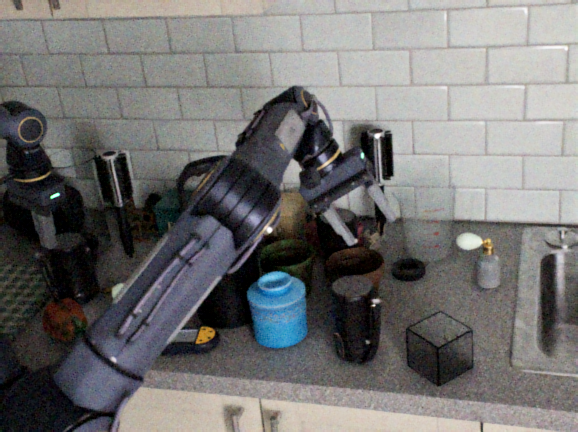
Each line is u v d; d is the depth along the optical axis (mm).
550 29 1692
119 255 1946
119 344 1018
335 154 1334
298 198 1932
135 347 1021
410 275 1720
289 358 1535
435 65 1783
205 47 1902
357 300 1445
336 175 1340
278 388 1485
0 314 1759
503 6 1697
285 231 1897
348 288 1466
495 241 1837
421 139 1864
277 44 1854
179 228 1032
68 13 1591
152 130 2035
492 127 1811
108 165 1812
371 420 1514
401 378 1455
